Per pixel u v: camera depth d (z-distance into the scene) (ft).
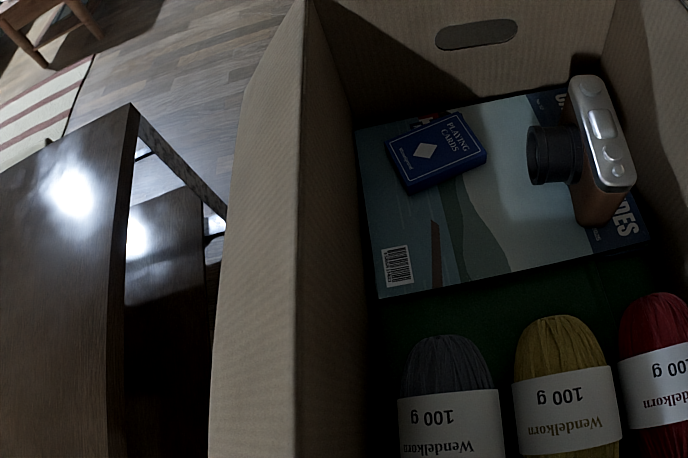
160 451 2.215
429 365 0.982
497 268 1.216
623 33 1.135
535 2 1.170
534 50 1.351
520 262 1.205
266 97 1.169
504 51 1.364
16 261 1.986
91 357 1.569
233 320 0.956
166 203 3.105
